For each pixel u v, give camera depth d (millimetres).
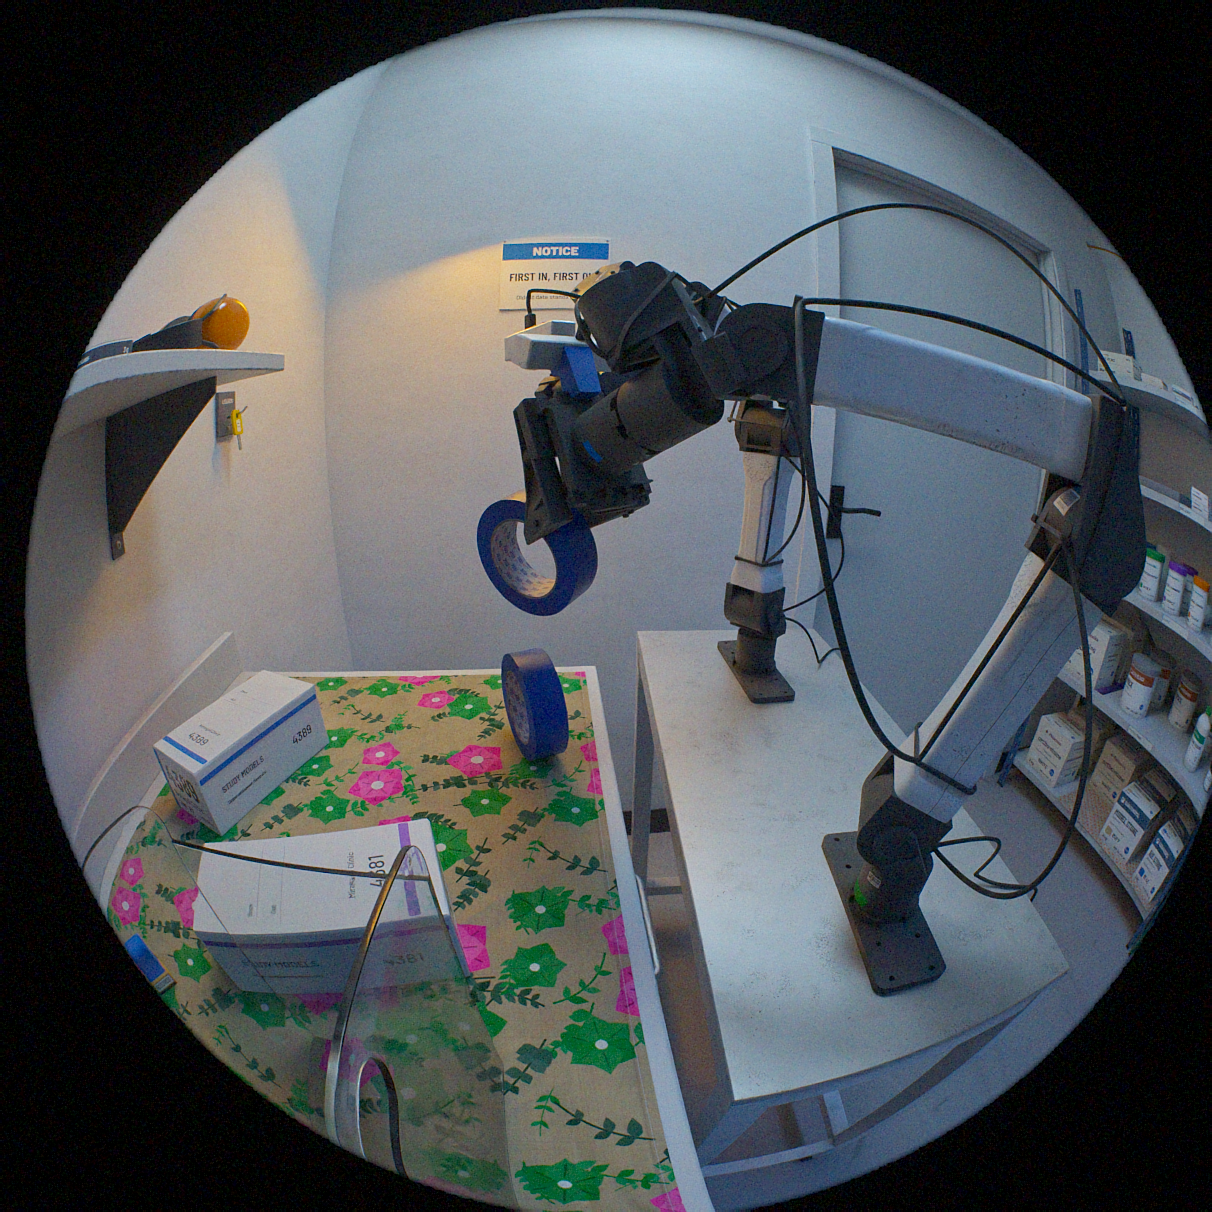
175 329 332
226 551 741
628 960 364
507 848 473
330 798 509
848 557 1535
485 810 519
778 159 1021
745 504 778
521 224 1036
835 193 1058
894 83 852
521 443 425
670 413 340
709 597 1437
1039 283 1257
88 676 375
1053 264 1155
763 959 395
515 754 611
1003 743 326
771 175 1041
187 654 620
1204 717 822
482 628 1384
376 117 820
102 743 388
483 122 899
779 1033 323
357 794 521
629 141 975
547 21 701
